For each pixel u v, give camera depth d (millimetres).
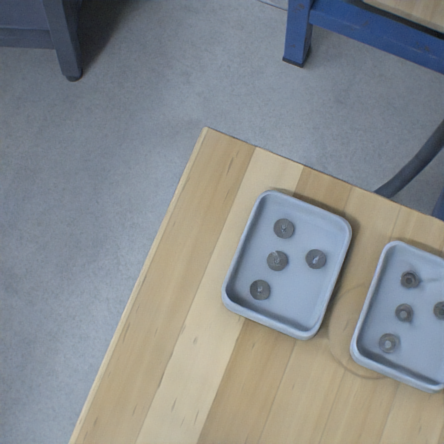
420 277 697
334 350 682
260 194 707
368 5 1843
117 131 1749
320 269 700
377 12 1837
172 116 1759
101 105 1768
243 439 660
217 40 1815
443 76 1788
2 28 1669
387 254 700
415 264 700
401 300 691
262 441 659
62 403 1575
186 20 1831
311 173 729
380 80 1784
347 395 670
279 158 734
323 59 1800
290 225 707
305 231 710
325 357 680
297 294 693
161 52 1806
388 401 669
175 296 696
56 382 1588
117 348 683
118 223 1686
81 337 1615
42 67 1797
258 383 674
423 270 699
